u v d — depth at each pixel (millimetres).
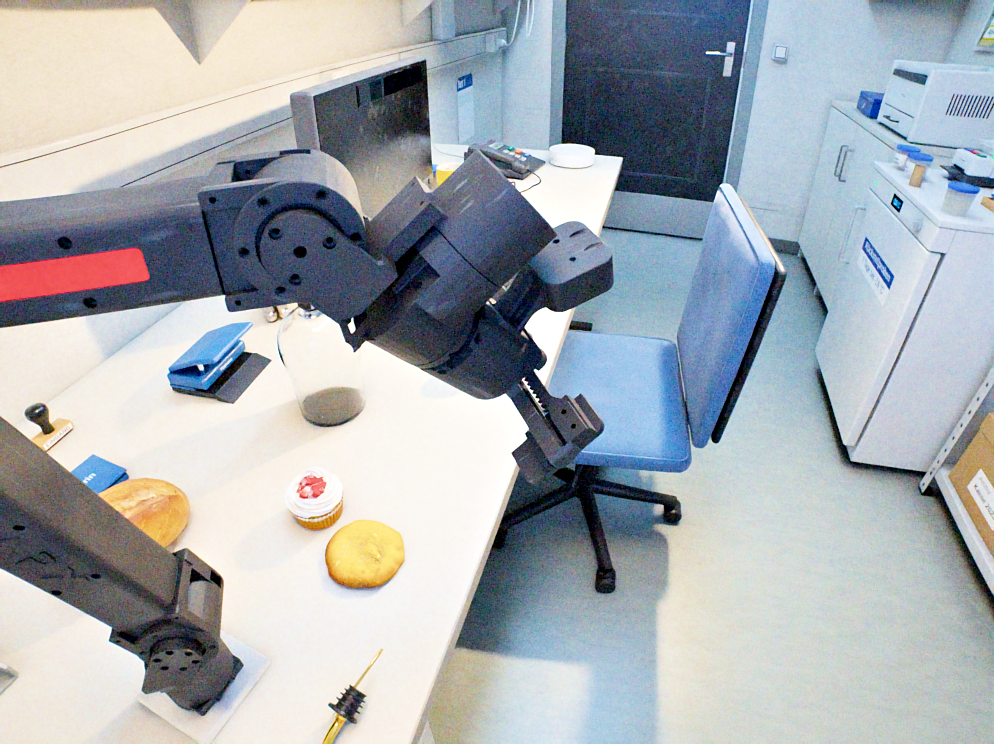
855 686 1078
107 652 472
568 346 1410
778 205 2875
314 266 241
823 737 999
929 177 1482
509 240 270
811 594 1277
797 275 2772
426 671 475
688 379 1175
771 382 2018
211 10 910
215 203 222
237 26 1048
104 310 233
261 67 1146
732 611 1254
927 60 2289
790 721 1028
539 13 2672
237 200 224
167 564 375
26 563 293
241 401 798
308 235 233
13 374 731
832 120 2480
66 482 315
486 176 263
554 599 1305
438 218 262
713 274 1110
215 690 425
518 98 2951
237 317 1000
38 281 216
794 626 1208
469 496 656
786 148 2702
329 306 254
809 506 1517
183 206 223
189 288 240
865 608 1232
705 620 1239
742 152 2775
